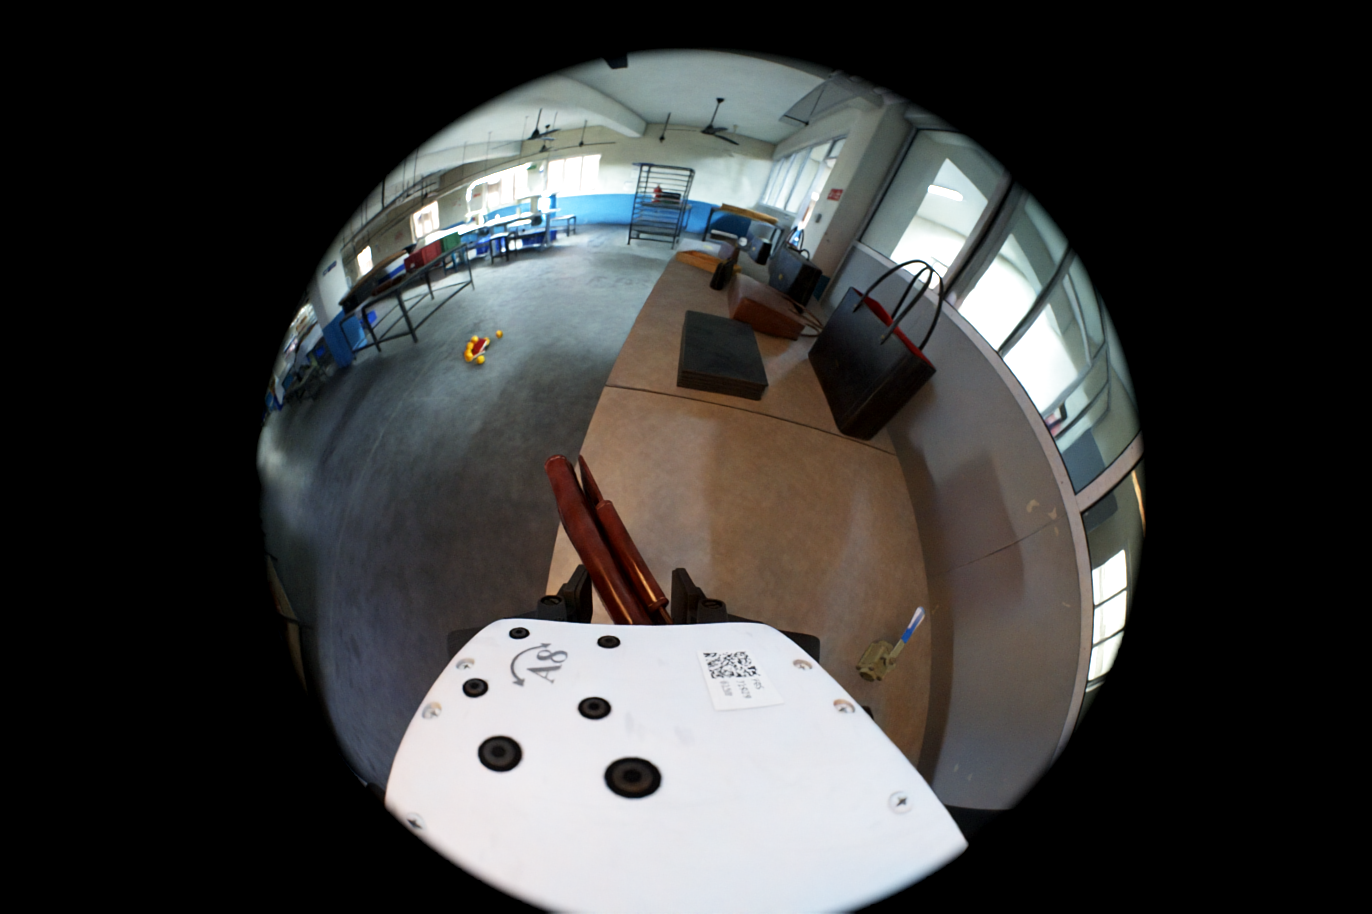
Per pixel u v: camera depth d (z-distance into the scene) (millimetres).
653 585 130
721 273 841
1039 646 196
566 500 149
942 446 715
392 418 1078
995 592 421
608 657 54
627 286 2322
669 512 455
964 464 615
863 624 436
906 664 409
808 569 465
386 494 889
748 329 689
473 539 1004
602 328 1871
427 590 810
